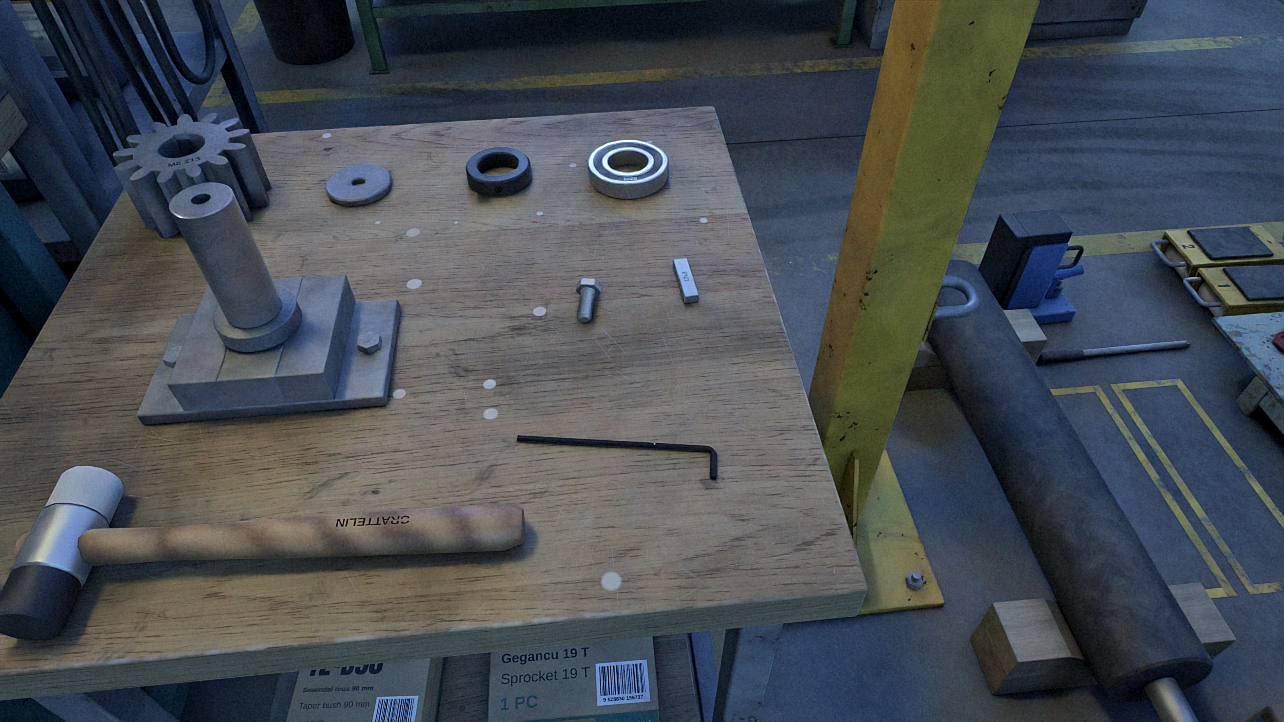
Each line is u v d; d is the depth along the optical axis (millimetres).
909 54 800
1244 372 1648
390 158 849
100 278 721
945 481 1473
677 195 798
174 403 603
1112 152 2208
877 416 1170
